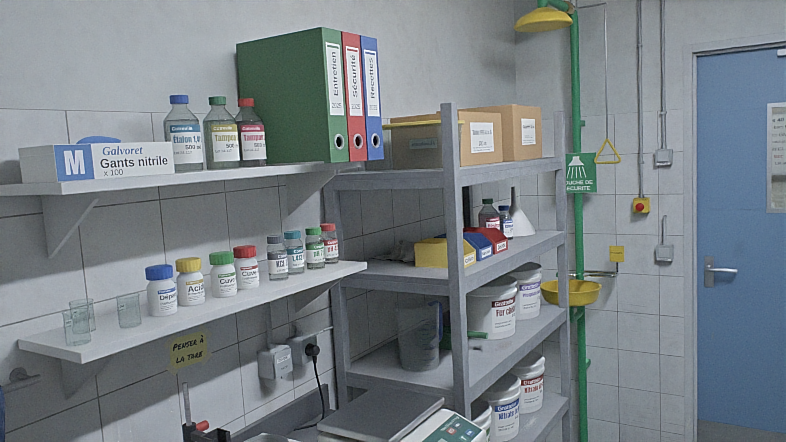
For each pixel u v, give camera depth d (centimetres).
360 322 211.2
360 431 148.9
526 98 328.3
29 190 107.6
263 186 171.2
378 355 208.3
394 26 227.3
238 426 164.4
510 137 219.3
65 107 123.9
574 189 309.2
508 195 322.9
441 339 210.2
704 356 302.4
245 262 148.4
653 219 301.8
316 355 178.6
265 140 158.8
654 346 309.0
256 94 158.5
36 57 119.0
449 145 165.5
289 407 175.6
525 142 229.8
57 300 123.0
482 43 293.2
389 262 202.1
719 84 284.6
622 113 303.4
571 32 301.1
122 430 135.5
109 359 114.4
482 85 293.7
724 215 290.1
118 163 116.0
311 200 188.6
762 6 267.3
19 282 116.9
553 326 239.5
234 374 163.0
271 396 174.9
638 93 298.4
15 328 116.3
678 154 292.3
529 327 230.1
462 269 170.4
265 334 172.5
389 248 226.2
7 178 114.8
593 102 310.1
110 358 114.2
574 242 324.1
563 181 247.4
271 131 157.4
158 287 126.3
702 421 306.4
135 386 138.1
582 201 310.2
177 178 121.6
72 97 125.1
